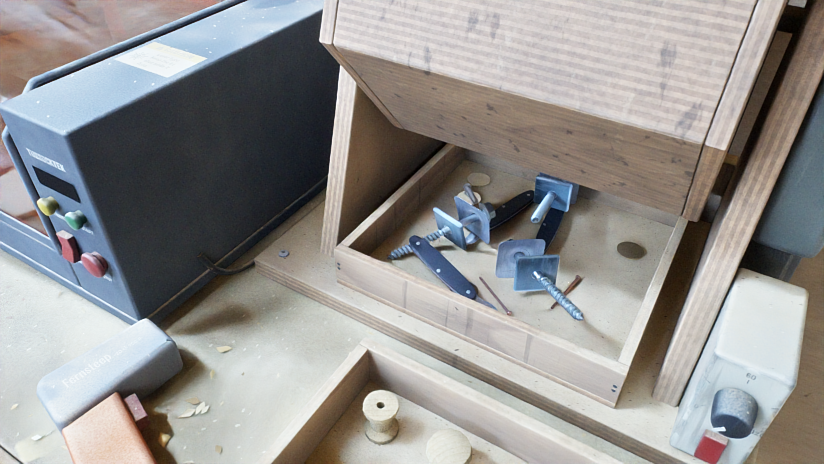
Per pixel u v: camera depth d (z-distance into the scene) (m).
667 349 0.478
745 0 0.293
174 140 0.463
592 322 0.501
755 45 0.295
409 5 0.377
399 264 0.552
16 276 0.570
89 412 0.420
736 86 0.303
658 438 0.426
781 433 0.828
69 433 0.407
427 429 0.444
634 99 0.328
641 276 0.544
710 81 0.308
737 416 0.349
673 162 0.356
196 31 0.516
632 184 0.424
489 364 0.474
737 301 0.389
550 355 0.447
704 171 0.350
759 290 0.397
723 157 0.323
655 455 0.425
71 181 0.417
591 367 0.432
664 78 0.318
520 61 0.352
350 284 0.532
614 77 0.330
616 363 0.426
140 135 0.435
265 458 0.383
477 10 0.357
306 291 0.547
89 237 0.455
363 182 0.563
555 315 0.506
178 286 0.521
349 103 0.507
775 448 0.847
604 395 0.440
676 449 0.419
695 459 0.414
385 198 0.613
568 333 0.491
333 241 0.561
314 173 0.641
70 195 0.429
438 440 0.407
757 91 0.611
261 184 0.571
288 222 0.637
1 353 0.500
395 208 0.574
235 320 0.531
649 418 0.438
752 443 0.380
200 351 0.504
